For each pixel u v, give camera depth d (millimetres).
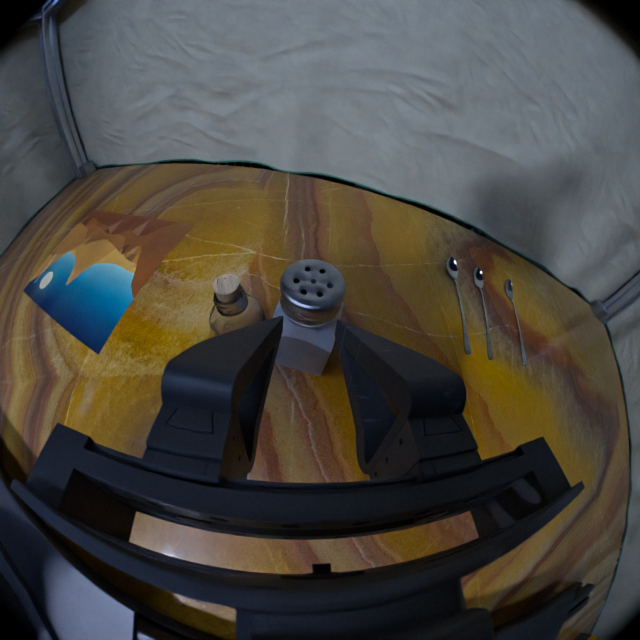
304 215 321
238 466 58
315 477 166
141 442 153
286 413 189
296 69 220
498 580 110
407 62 185
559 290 366
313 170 387
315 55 198
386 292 269
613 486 149
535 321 295
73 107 204
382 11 121
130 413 163
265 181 361
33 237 244
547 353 267
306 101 268
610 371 282
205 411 51
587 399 236
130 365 183
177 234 274
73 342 178
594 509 135
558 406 223
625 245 227
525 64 112
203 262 255
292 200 338
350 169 372
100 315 200
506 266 351
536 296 329
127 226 274
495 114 208
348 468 173
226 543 127
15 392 123
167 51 171
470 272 317
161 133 330
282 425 184
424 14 108
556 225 299
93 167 371
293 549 133
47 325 177
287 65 217
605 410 229
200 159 390
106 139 321
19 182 187
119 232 267
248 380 66
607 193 187
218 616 85
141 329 203
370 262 289
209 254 262
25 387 133
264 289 247
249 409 85
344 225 321
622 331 301
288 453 173
